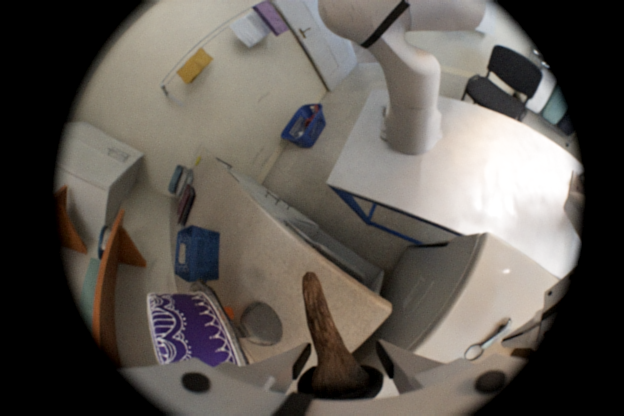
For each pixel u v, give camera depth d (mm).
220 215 514
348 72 1919
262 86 1290
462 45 616
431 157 302
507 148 184
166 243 602
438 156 293
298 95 1682
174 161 970
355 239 1133
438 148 297
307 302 78
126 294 187
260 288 320
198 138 1074
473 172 237
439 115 239
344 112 1645
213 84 920
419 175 307
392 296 445
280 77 1371
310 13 935
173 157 948
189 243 522
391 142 356
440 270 211
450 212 248
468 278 113
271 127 1648
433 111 215
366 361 190
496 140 207
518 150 161
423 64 133
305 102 1819
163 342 59
